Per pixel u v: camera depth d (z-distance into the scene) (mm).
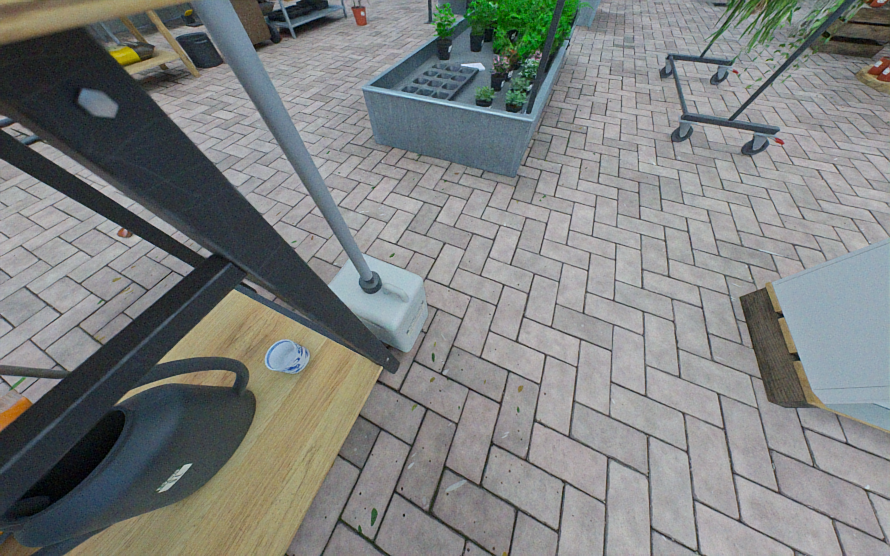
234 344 635
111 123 104
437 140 1328
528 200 1217
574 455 650
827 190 1225
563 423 691
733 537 562
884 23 2077
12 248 1089
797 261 988
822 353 637
